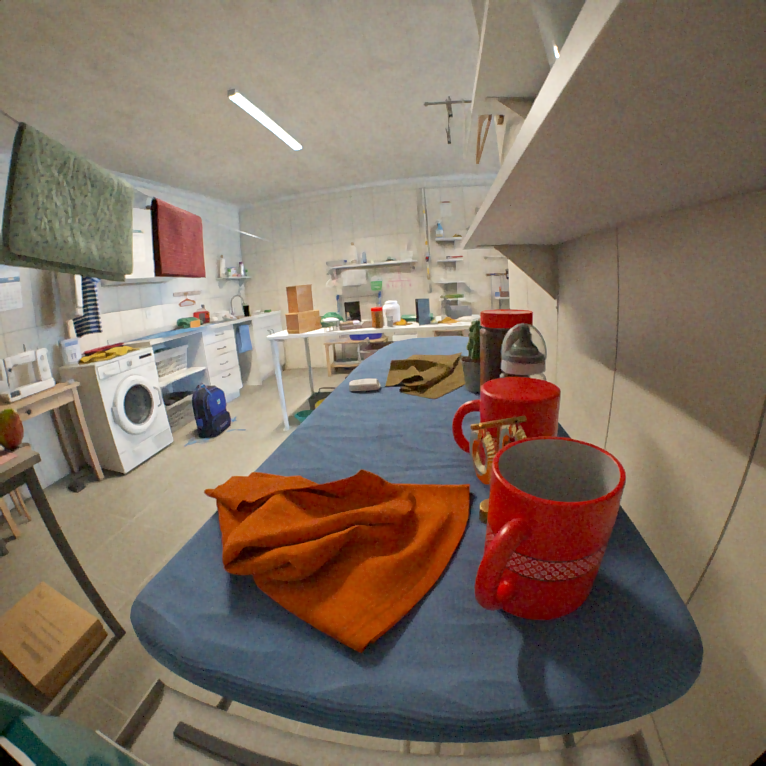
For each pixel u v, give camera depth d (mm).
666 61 65
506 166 235
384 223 4370
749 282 185
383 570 212
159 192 2982
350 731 122
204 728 108
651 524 341
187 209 3489
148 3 722
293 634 171
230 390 3625
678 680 96
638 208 292
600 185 233
